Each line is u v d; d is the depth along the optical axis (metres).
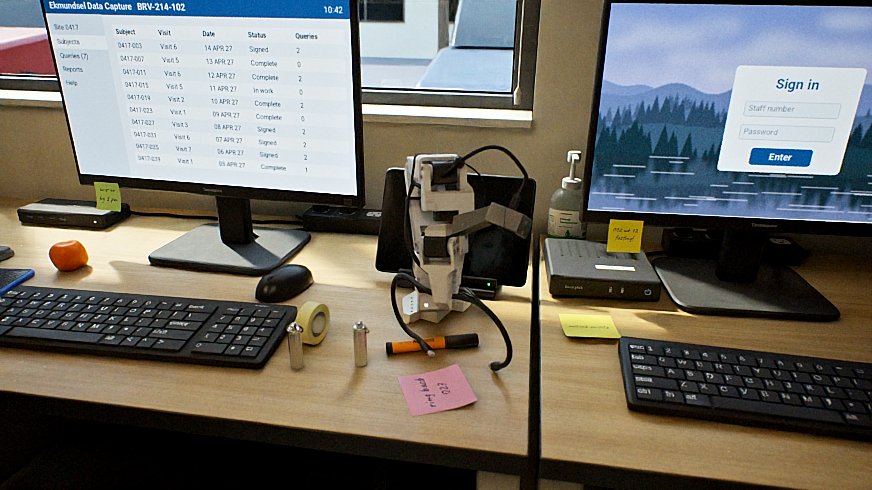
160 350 0.723
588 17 1.043
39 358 0.726
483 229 0.922
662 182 0.852
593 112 0.828
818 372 0.685
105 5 0.906
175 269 0.983
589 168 0.857
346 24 0.838
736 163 0.831
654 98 0.811
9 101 1.267
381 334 0.794
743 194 0.846
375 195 1.233
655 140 0.831
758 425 0.620
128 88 0.950
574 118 1.111
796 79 0.782
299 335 0.698
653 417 0.637
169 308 0.808
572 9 1.043
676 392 0.651
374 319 0.833
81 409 0.654
